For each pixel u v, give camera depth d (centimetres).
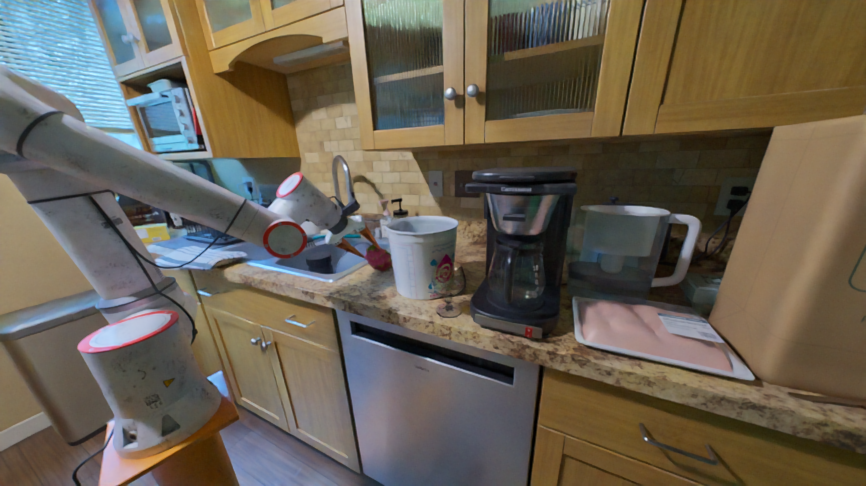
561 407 57.5
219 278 106.1
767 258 44.6
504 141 71.4
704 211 84.5
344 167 115.6
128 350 42.6
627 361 48.7
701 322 50.7
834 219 35.2
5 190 123.7
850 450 37.3
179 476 51.5
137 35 110.5
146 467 44.7
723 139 78.1
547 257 66.0
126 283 51.3
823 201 36.4
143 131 137.0
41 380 118.6
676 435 49.0
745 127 52.3
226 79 115.4
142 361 44.0
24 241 129.3
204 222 47.2
